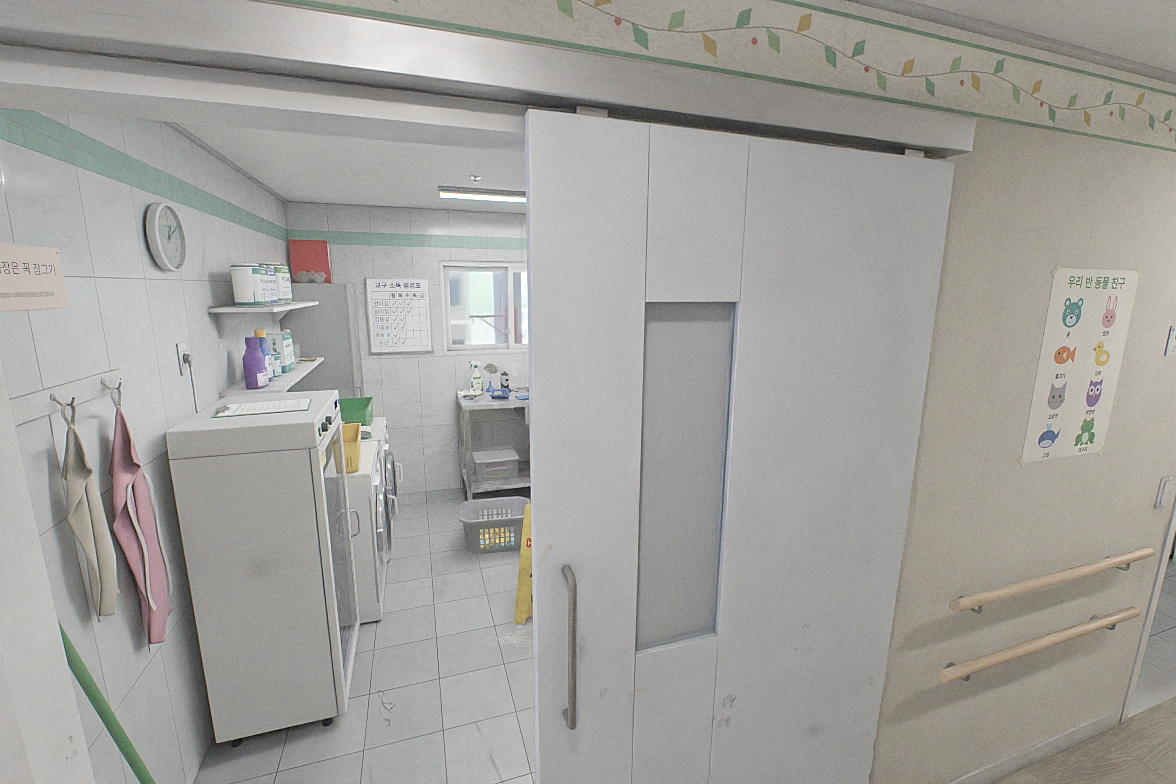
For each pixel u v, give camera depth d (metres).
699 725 1.275
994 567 1.635
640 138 0.949
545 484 1.017
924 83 1.194
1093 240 1.497
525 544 2.778
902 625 1.538
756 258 1.078
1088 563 1.719
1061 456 1.640
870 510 1.329
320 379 3.578
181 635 1.832
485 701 2.231
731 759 1.335
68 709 0.952
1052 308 1.491
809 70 1.091
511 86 0.846
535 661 1.102
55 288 1.279
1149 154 1.510
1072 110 1.370
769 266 1.092
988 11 1.143
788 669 1.341
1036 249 1.424
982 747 1.815
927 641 1.593
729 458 1.154
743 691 1.302
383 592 2.941
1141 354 1.684
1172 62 1.375
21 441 1.147
